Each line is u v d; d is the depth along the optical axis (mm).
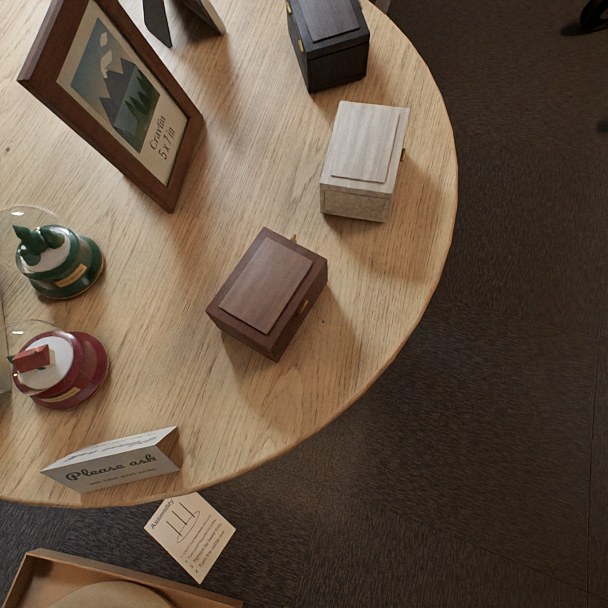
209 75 703
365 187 527
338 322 545
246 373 532
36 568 1178
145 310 573
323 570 1120
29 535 1209
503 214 1416
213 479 495
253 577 1128
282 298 484
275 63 700
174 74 709
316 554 1132
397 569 1109
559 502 1133
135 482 501
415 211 590
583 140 1481
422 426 1214
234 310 483
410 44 689
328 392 516
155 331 561
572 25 1640
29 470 516
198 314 565
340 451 1208
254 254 506
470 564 1102
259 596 1114
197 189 632
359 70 657
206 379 534
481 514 1135
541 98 1551
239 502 1187
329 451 1211
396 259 568
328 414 508
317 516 1160
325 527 1150
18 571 1133
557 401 1212
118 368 549
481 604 1076
